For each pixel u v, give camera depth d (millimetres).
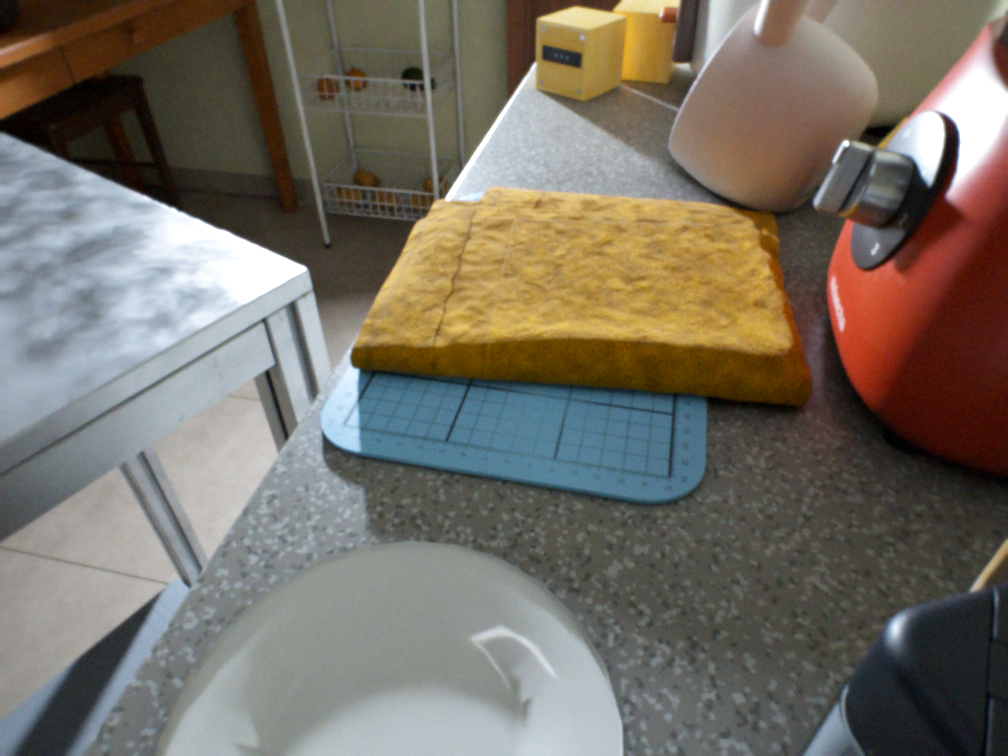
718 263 398
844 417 326
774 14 409
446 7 1936
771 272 387
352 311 1907
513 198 483
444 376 344
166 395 395
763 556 268
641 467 300
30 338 392
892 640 136
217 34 2140
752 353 329
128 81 2054
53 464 355
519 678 225
